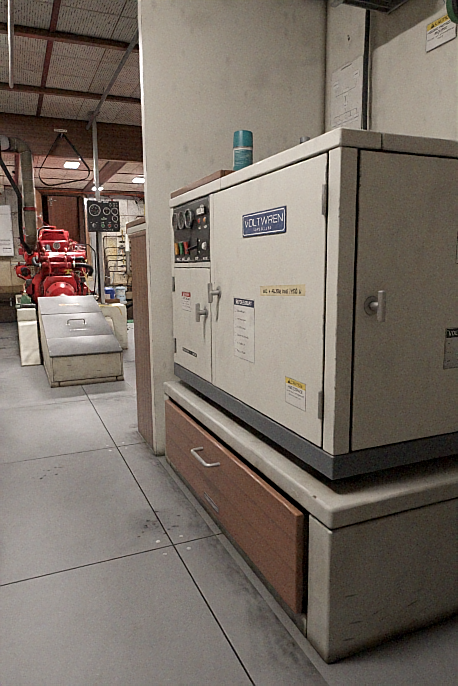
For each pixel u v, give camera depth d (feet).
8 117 13.321
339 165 2.647
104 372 10.079
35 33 8.561
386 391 2.981
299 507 4.180
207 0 5.620
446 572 3.222
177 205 5.221
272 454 3.588
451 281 3.061
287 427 3.362
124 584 3.699
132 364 11.897
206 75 5.734
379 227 2.793
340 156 2.638
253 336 3.744
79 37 8.837
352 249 2.747
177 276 5.376
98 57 9.827
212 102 5.806
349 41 5.846
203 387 4.861
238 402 4.097
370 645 3.045
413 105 5.011
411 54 4.988
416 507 3.043
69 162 15.038
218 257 4.270
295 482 3.137
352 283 2.779
